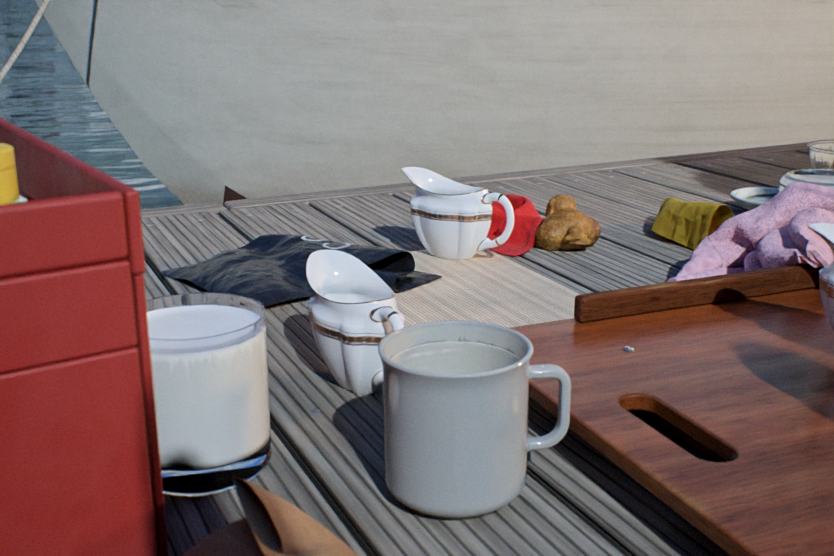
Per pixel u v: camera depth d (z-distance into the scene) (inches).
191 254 44.84
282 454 26.26
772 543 19.43
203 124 112.55
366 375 29.16
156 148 115.70
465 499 22.34
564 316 35.90
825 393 26.21
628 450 23.23
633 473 22.77
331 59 106.73
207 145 114.21
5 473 15.73
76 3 106.92
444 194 41.88
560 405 23.69
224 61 107.77
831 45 106.62
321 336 29.54
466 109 109.53
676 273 41.38
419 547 21.92
